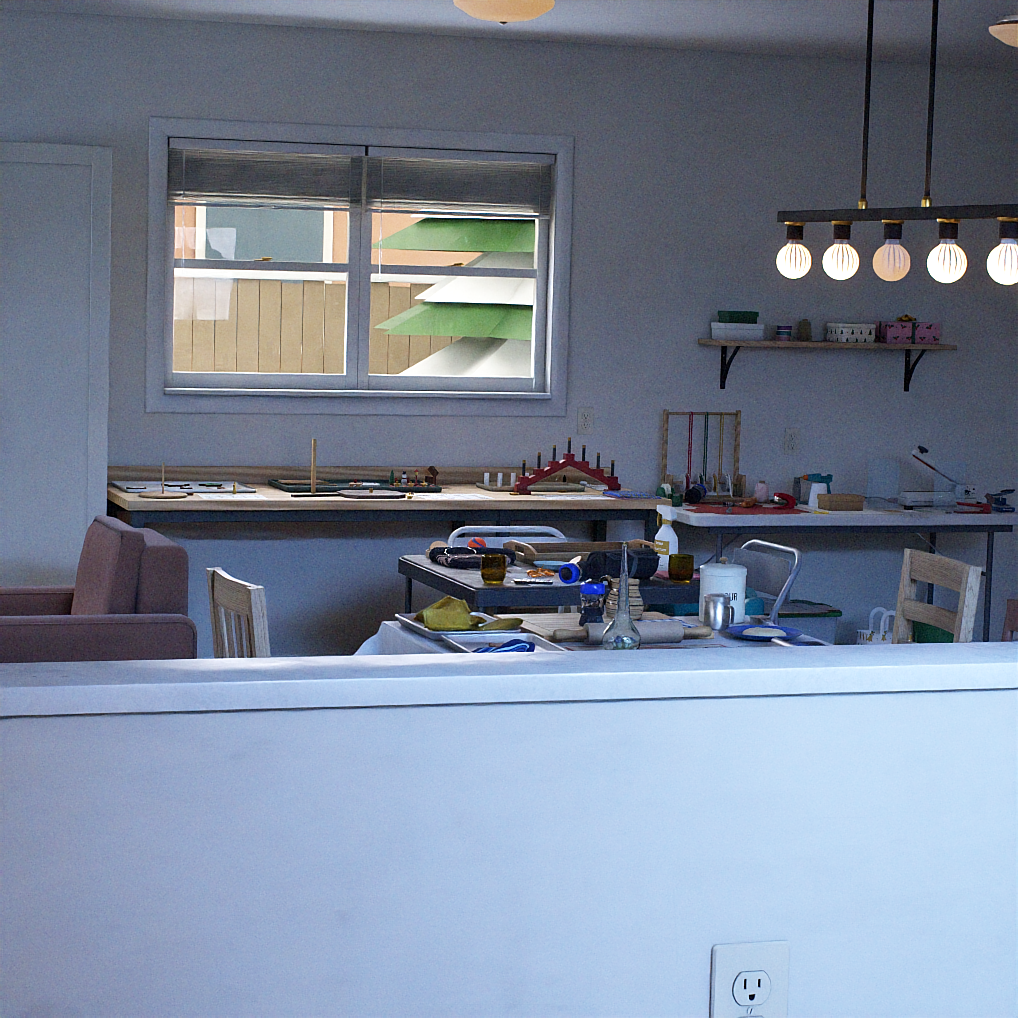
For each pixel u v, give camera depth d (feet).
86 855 6.360
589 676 6.716
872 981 7.100
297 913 6.549
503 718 6.676
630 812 6.817
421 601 33.988
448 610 20.652
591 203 34.196
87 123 31.974
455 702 6.604
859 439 35.801
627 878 6.833
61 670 6.499
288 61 32.704
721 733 6.879
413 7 29.888
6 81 31.609
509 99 33.690
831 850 7.019
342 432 33.414
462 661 6.840
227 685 6.407
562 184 34.017
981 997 7.216
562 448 34.408
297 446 33.241
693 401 34.946
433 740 6.620
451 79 33.412
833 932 7.046
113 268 32.255
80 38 31.843
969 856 7.159
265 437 33.094
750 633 21.002
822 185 35.239
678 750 6.844
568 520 32.298
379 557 33.743
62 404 30.415
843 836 7.027
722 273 34.896
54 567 30.577
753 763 6.918
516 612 33.008
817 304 35.392
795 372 35.388
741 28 31.276
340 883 6.578
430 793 6.632
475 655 6.953
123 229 32.247
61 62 31.798
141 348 32.468
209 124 32.437
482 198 33.800
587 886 6.799
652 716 6.810
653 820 6.841
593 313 34.359
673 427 34.890
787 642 20.421
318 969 6.582
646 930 6.866
